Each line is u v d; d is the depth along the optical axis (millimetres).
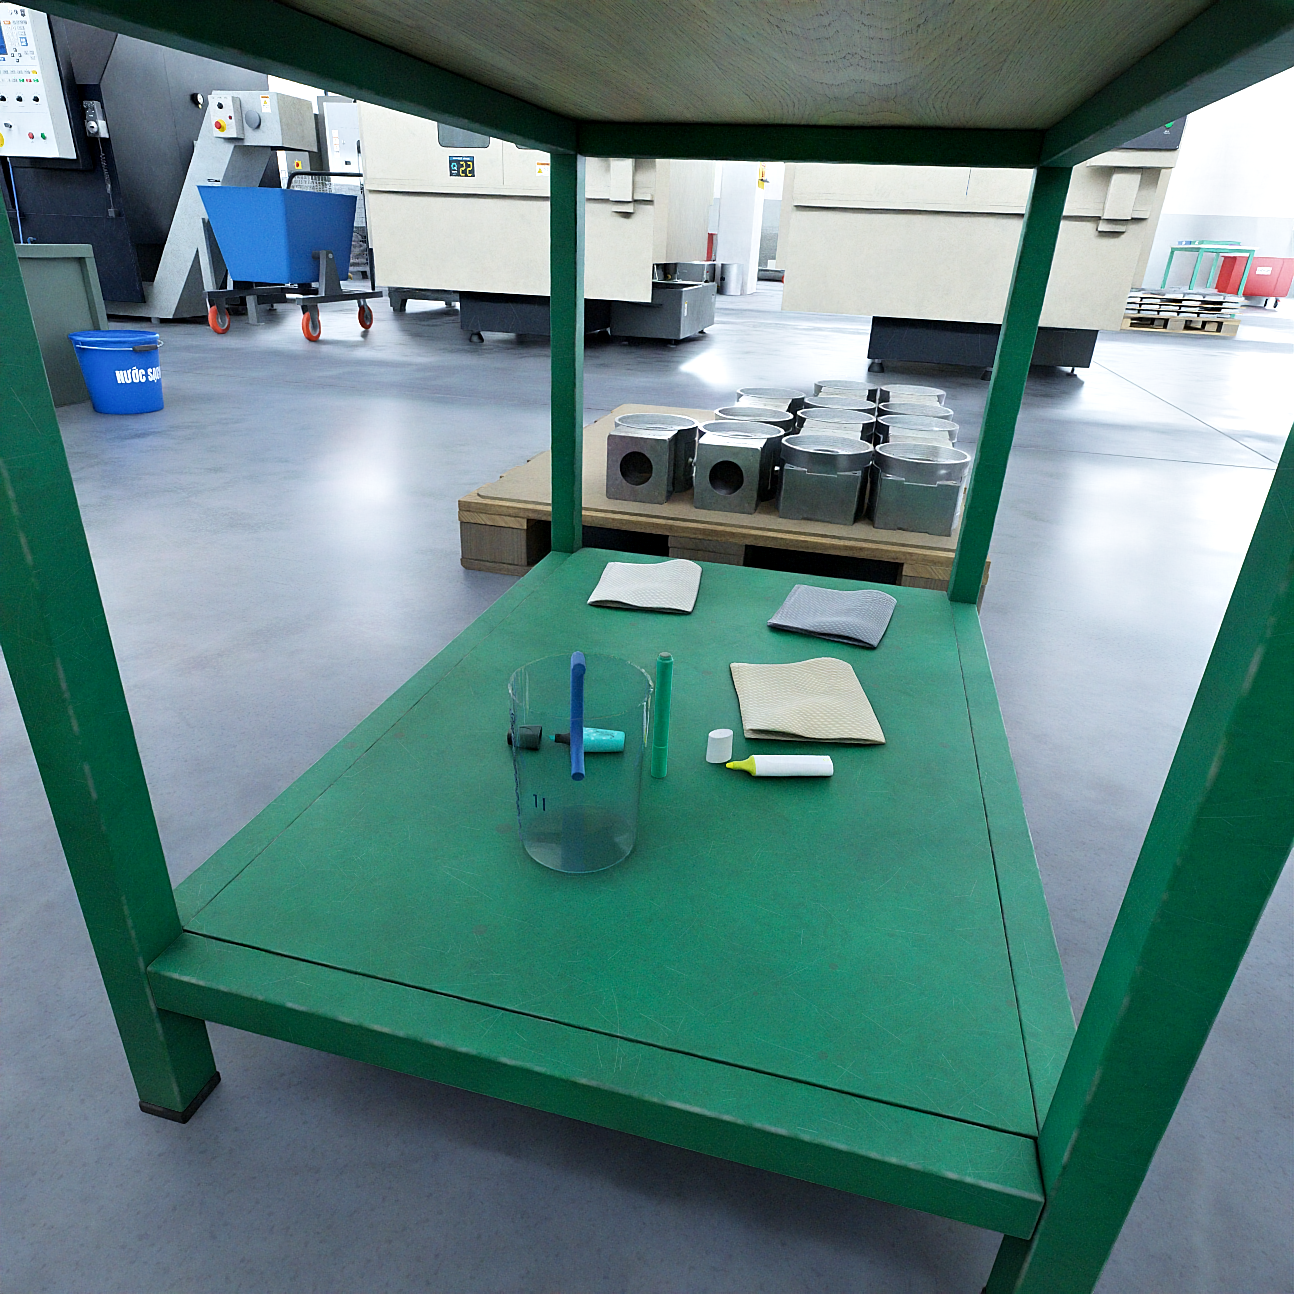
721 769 844
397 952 614
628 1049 550
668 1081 531
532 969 605
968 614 1234
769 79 794
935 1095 528
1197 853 369
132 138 5106
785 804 796
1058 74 714
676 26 612
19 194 5249
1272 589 325
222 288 5970
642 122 1132
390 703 936
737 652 1086
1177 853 374
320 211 5017
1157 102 584
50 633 486
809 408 2087
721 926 651
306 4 597
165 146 5342
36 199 5235
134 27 495
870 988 602
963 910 678
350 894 666
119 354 2893
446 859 707
